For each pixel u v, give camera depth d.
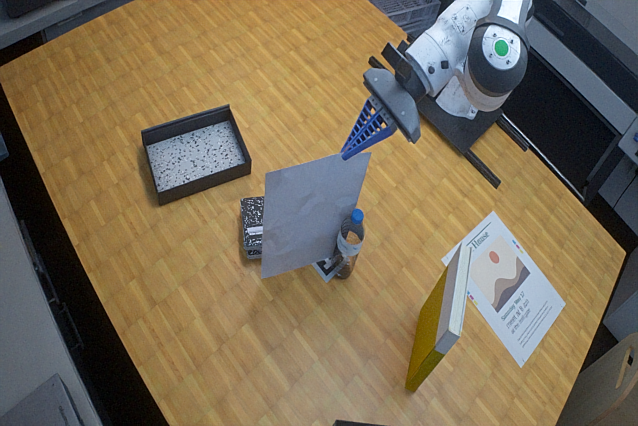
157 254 0.993
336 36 1.529
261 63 1.385
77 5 1.422
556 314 1.106
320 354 0.947
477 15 0.745
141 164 1.109
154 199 1.065
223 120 1.220
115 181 1.069
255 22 1.491
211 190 1.109
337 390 0.914
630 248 2.607
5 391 0.771
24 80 1.185
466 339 1.026
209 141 1.177
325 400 0.899
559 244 1.235
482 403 0.950
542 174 1.376
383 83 0.805
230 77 1.328
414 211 1.193
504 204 1.271
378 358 0.965
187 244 1.021
